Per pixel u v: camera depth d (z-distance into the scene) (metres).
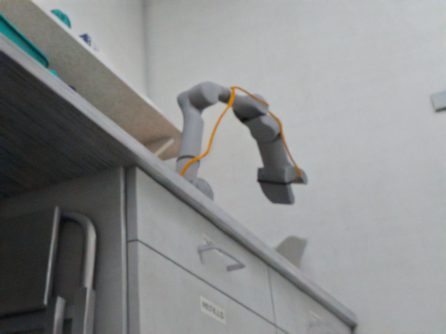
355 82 2.318
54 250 1.148
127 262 1.131
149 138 2.393
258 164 2.351
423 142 2.101
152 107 2.240
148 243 1.161
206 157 2.471
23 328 1.113
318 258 2.088
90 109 1.103
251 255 1.514
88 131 1.127
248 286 1.445
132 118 2.293
